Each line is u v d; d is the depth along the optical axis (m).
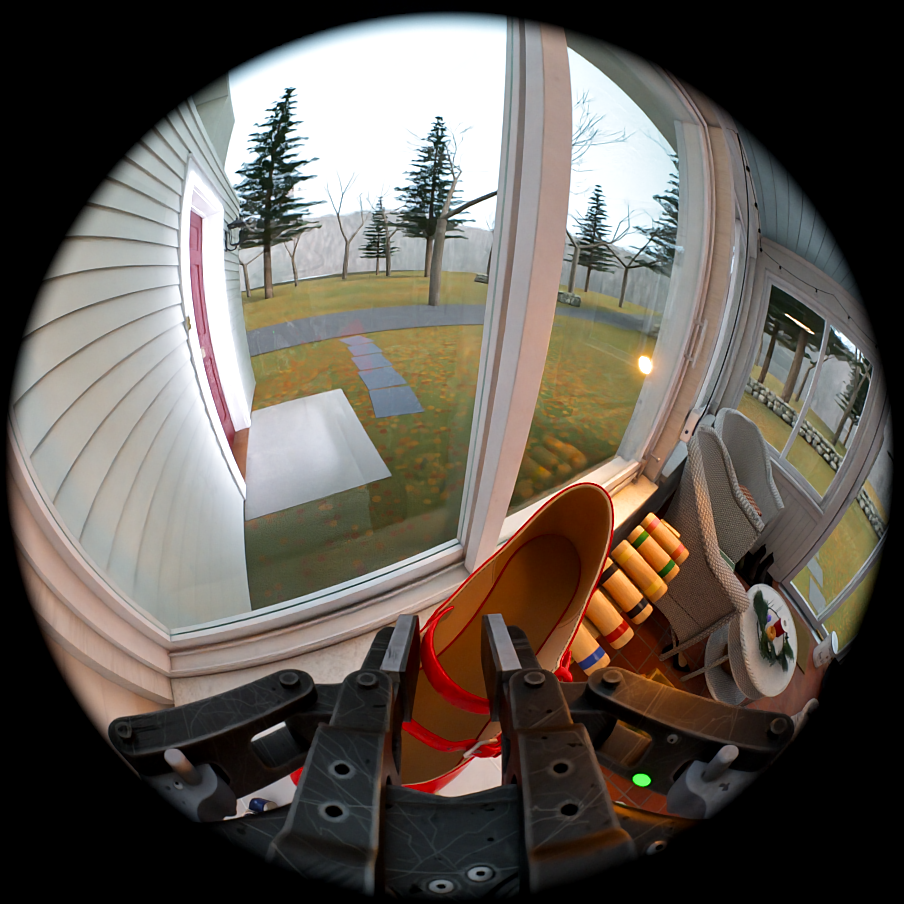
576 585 0.148
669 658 0.891
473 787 0.178
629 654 0.964
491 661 0.067
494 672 0.061
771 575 1.091
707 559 0.647
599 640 1.051
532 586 0.152
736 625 0.620
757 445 1.186
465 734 0.109
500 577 0.158
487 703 0.063
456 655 0.136
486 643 0.079
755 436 1.194
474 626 0.143
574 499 0.148
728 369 1.296
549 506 0.145
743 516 0.886
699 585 0.730
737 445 1.316
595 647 0.424
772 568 1.091
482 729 0.110
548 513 0.158
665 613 0.904
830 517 0.551
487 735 0.101
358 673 0.054
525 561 0.162
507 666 0.060
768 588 0.654
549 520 0.166
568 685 0.052
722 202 0.251
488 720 0.112
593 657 0.409
